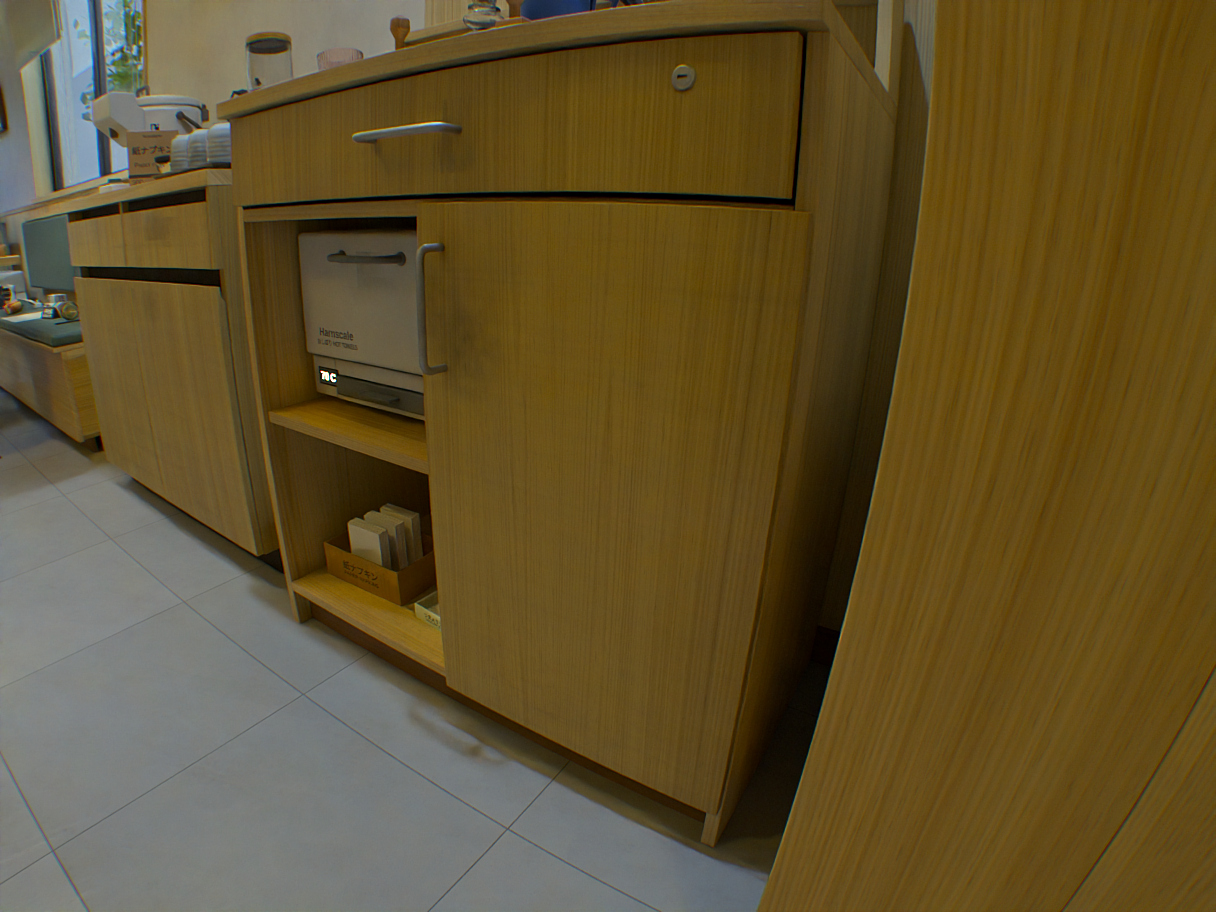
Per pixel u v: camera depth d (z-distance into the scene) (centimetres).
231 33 153.8
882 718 35.4
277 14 141.7
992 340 27.1
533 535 74.8
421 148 67.0
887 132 75.2
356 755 89.5
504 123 60.6
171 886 63.8
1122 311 23.5
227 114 82.8
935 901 36.8
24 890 59.3
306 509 115.7
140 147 120.7
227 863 68.6
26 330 194.5
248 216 91.0
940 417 29.3
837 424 79.6
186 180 102.9
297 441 111.0
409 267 87.9
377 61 65.2
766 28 45.9
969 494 29.5
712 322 55.7
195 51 165.4
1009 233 25.3
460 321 71.1
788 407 54.8
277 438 107.1
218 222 103.3
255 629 116.2
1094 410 25.3
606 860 75.4
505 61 58.3
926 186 26.6
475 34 57.8
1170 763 26.7
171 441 136.3
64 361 179.8
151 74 183.2
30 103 263.7
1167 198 21.2
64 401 189.2
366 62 66.1
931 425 29.7
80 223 139.7
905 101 81.1
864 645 34.8
